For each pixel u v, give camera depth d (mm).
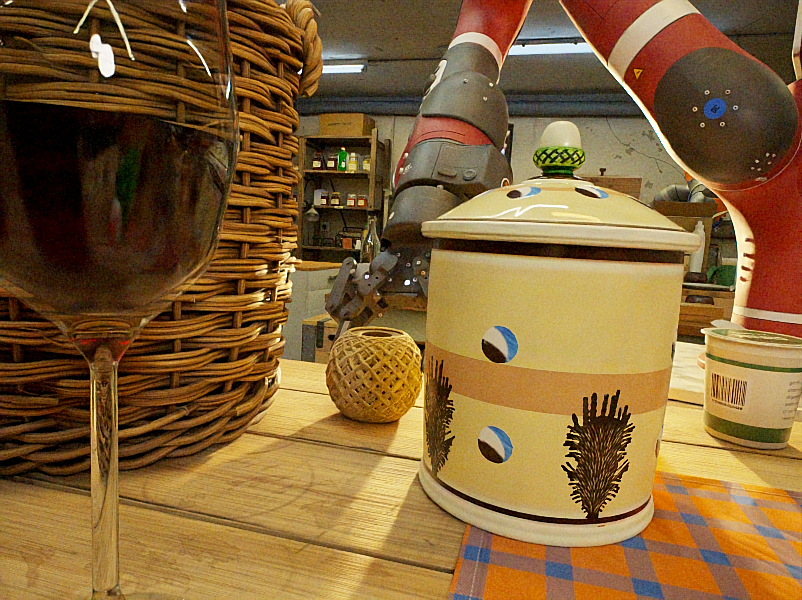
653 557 236
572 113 4438
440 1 2900
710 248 2580
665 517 272
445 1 2897
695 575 224
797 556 243
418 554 230
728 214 4138
